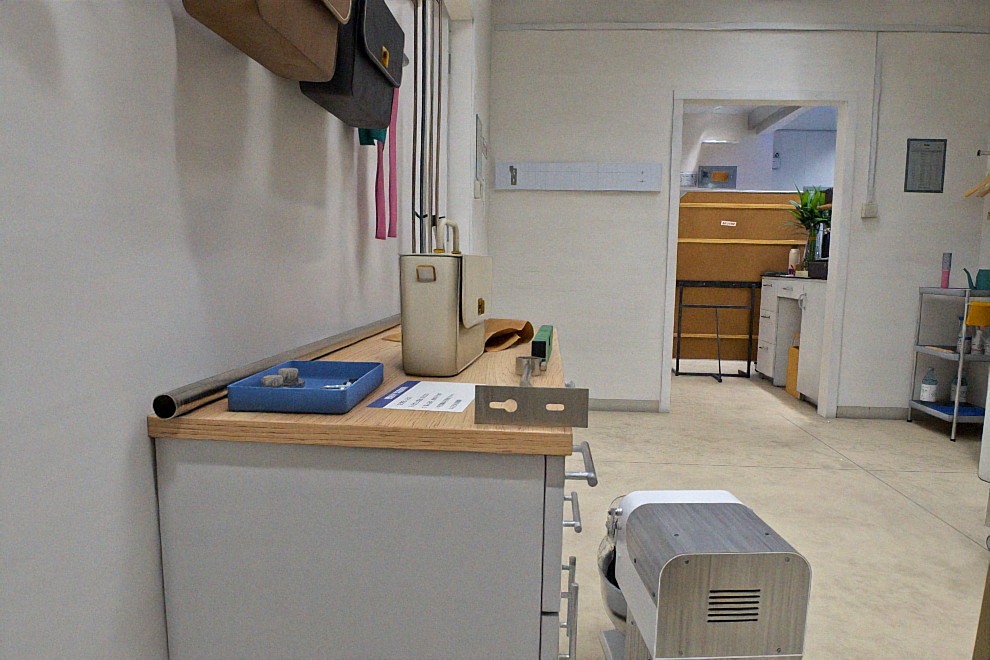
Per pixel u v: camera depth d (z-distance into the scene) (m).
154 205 0.590
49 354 0.465
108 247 0.528
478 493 0.572
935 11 3.637
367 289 1.319
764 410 4.141
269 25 0.585
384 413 0.609
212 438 0.579
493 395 0.571
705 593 1.047
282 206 0.882
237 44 0.643
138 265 0.569
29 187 0.441
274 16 0.590
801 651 1.067
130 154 0.552
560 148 3.913
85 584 0.507
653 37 3.792
